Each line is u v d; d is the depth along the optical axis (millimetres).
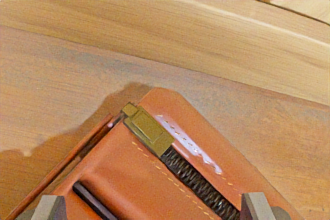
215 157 249
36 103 348
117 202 231
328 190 416
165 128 246
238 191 249
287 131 418
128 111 238
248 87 417
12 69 348
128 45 370
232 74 401
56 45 366
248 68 388
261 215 146
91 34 358
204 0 314
